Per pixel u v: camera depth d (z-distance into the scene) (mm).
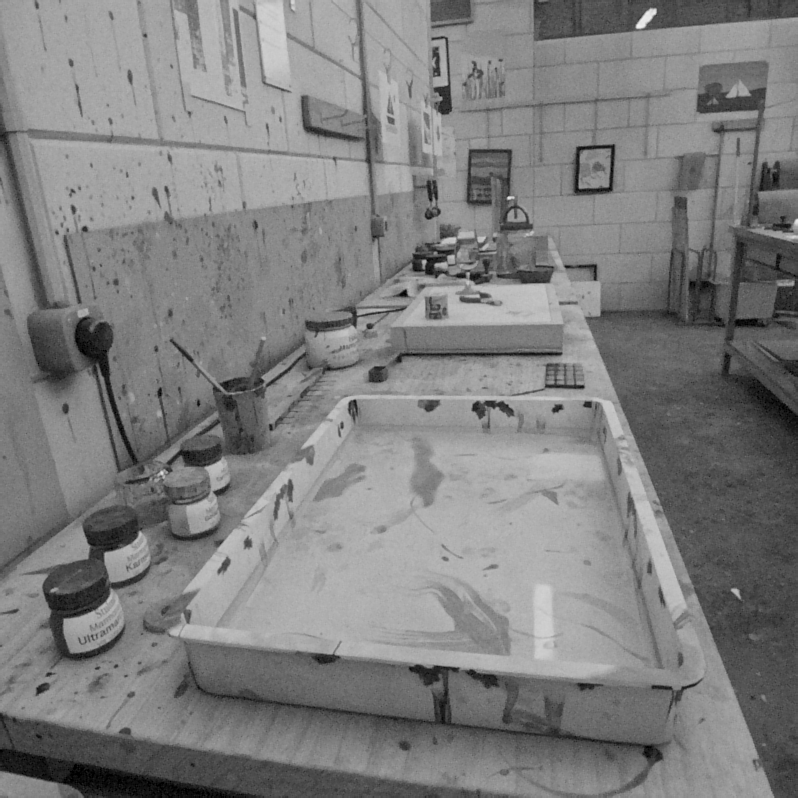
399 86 2444
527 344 1167
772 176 4590
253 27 1128
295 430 883
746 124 4540
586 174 4879
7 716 414
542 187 5017
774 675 1430
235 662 398
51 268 623
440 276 1915
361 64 1877
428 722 388
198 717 403
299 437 857
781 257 2828
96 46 712
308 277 1421
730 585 1757
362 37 1834
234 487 723
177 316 885
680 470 2451
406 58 2584
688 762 347
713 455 2556
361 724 390
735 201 4467
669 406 3115
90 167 708
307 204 1409
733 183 4713
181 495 602
